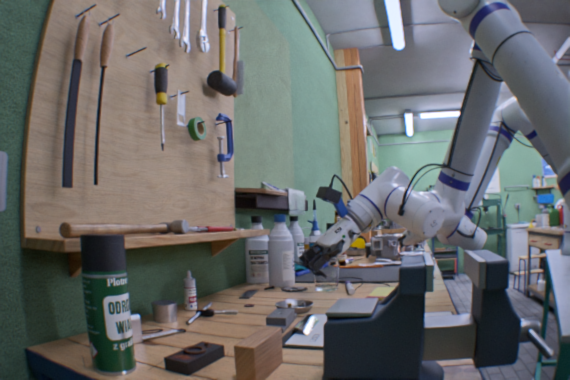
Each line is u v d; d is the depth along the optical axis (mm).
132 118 775
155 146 853
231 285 1209
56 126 569
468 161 936
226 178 1190
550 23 2286
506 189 5920
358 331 393
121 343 440
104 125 690
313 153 2304
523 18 2339
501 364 338
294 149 1944
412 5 2413
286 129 1841
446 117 5522
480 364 347
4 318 439
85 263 440
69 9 572
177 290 925
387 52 3277
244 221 1338
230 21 1255
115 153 721
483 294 356
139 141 797
